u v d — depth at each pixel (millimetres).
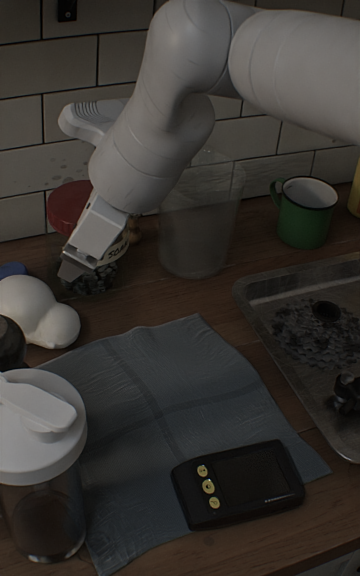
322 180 1095
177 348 912
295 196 1118
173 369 885
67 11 852
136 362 888
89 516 718
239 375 884
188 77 475
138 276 1013
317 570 798
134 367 882
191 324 946
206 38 460
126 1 878
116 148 579
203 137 556
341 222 1154
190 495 721
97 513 722
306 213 1045
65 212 900
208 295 994
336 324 915
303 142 1145
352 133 347
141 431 806
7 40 851
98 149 604
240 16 475
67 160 999
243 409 844
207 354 908
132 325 939
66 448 550
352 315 976
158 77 490
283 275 985
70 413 538
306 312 929
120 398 842
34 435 538
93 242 654
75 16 860
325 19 380
